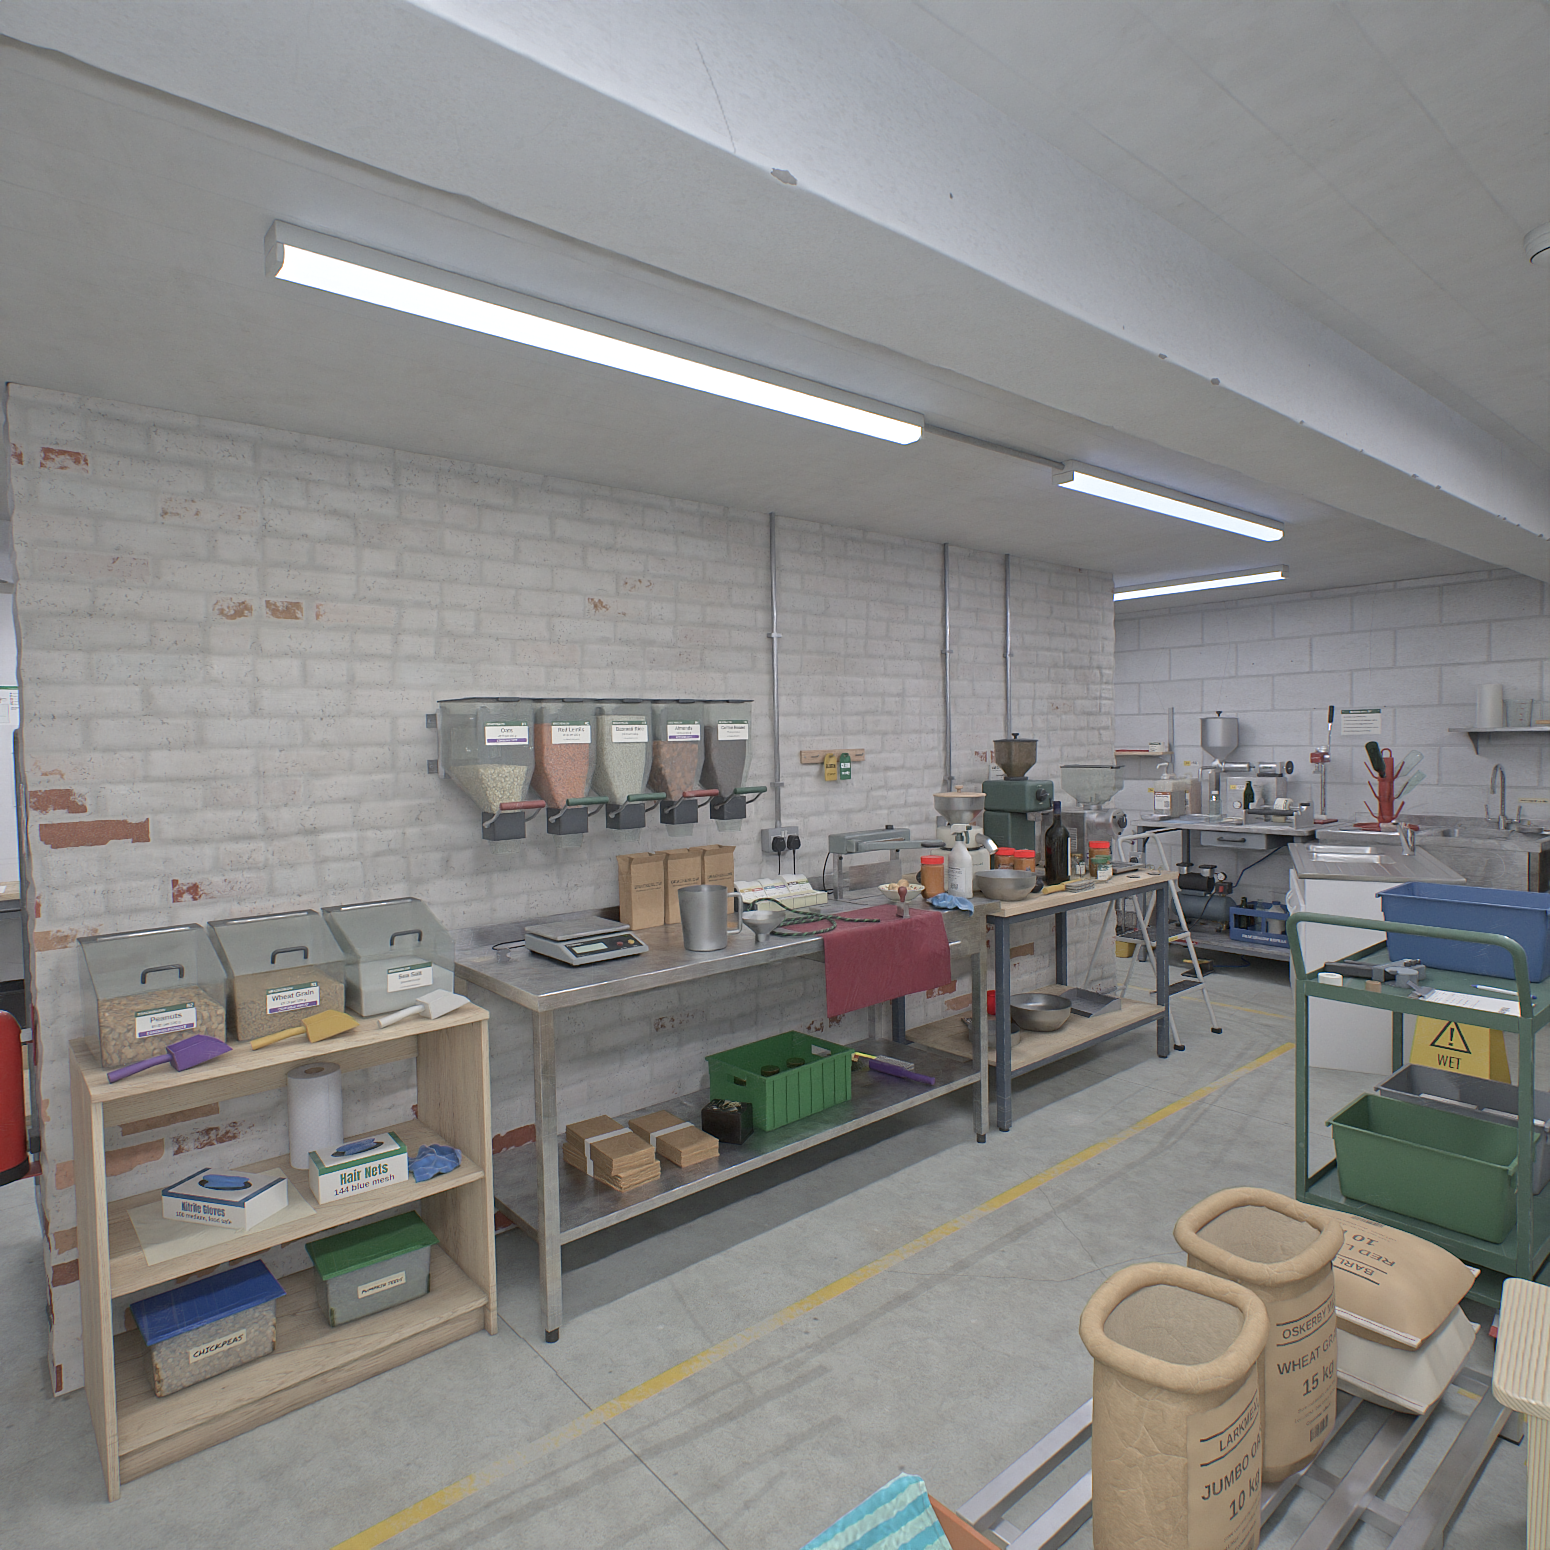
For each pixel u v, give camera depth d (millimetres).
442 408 2372
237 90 880
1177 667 6577
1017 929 4615
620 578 3170
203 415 2388
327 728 2590
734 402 2370
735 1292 2589
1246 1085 4005
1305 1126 2541
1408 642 5537
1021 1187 3150
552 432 2574
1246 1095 3897
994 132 1267
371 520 2660
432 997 2392
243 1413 2096
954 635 4274
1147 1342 1700
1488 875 4793
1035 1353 2311
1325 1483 1770
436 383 2205
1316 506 3628
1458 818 5369
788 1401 2162
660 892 3114
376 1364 2278
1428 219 1572
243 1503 1902
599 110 918
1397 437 2264
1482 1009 2294
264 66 850
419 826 2756
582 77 878
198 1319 2105
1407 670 5546
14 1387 2261
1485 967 2599
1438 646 5426
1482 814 5301
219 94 885
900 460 2904
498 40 826
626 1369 2282
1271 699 6121
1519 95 1265
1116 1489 1487
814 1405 2147
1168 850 6678
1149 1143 3465
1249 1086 3993
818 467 2963
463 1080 2491
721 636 3440
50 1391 2245
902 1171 3283
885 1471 1951
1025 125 1307
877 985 3039
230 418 2413
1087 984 4778
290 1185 2348
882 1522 1455
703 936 2725
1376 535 4212
